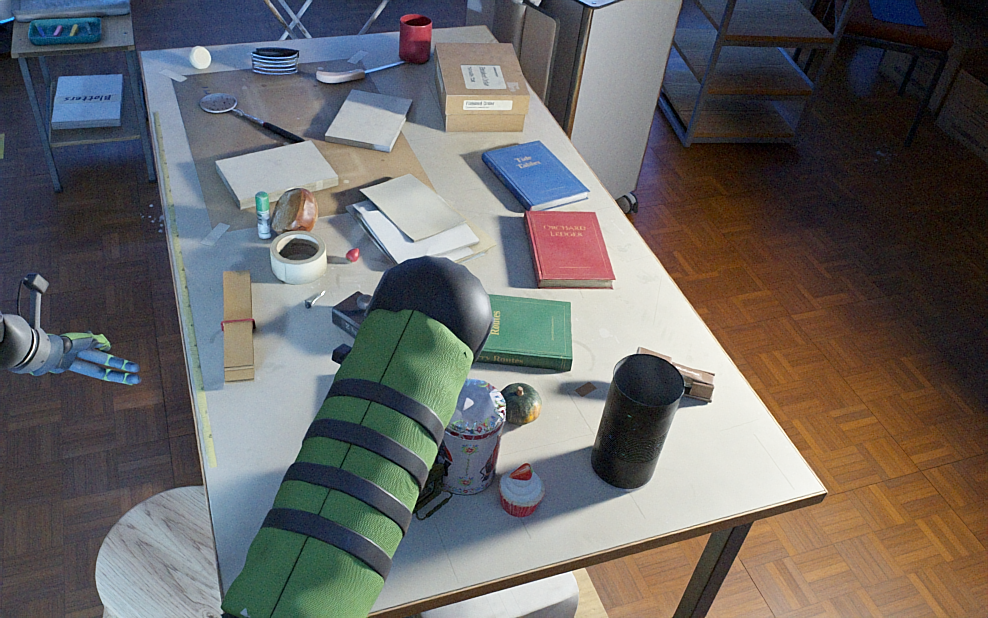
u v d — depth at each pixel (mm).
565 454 1422
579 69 2526
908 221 3309
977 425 2584
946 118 3780
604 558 1310
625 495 1374
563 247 1765
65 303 2630
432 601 1225
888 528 2294
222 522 1280
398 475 654
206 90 2126
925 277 3072
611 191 3042
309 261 1637
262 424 1414
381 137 2012
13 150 3158
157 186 3077
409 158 1991
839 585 2159
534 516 1332
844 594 2142
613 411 1294
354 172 1934
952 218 3349
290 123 2053
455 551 1278
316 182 1860
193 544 1598
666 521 1346
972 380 2719
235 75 2188
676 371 1303
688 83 3787
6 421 2303
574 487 1377
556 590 1680
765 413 1523
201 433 1391
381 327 708
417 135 2063
